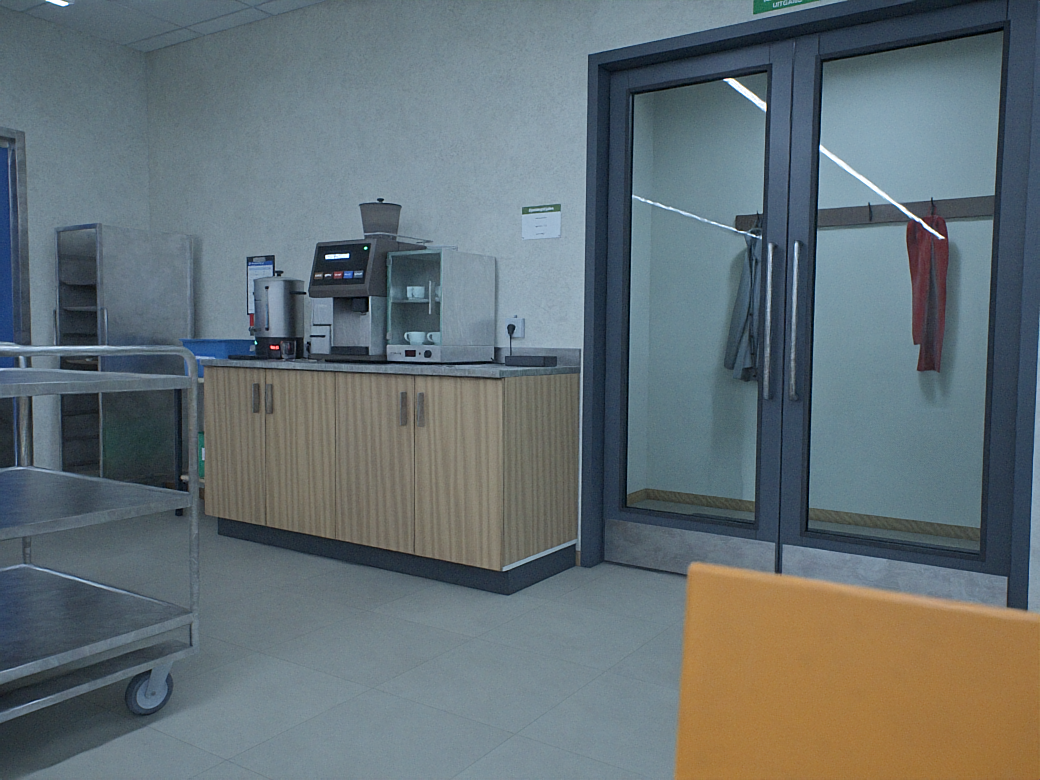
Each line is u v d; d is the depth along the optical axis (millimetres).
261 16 4750
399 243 3866
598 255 3717
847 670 655
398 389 3535
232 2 4561
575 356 3743
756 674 687
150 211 5459
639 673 2593
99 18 4835
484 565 3323
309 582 3512
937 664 627
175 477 4772
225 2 4563
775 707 677
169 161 5328
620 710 2335
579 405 3752
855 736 647
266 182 4845
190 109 5191
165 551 4001
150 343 4913
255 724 2235
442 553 3439
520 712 2315
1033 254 2798
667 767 2031
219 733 2185
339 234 4544
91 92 5125
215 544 4139
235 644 2807
